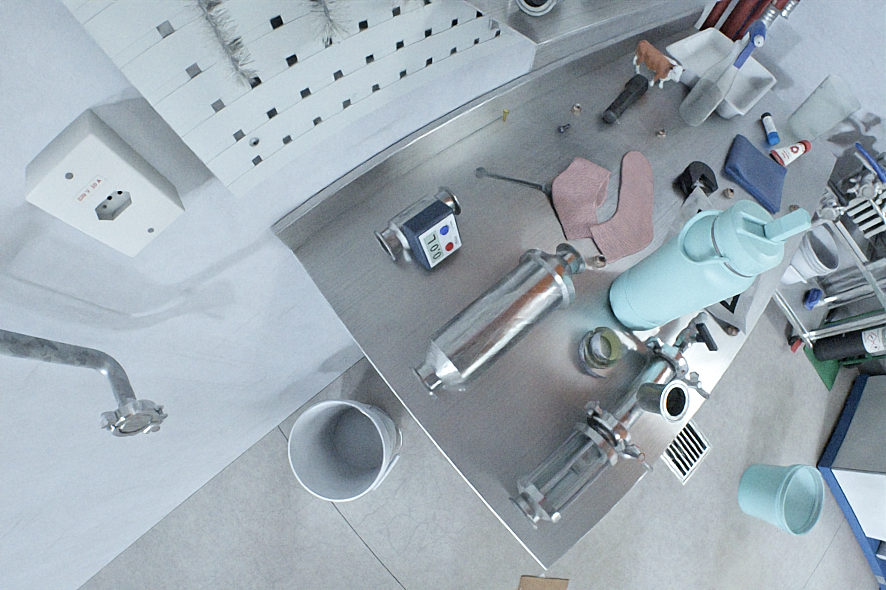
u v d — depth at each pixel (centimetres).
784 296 128.5
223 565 107.7
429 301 45.4
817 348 131.2
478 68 42.9
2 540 35.3
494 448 40.5
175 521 111.3
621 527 115.5
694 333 39.8
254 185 31.6
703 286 28.1
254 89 23.1
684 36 66.7
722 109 56.0
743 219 23.6
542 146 52.8
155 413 32.2
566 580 109.7
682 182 51.9
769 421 126.0
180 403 58.4
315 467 98.7
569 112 55.4
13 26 8.6
